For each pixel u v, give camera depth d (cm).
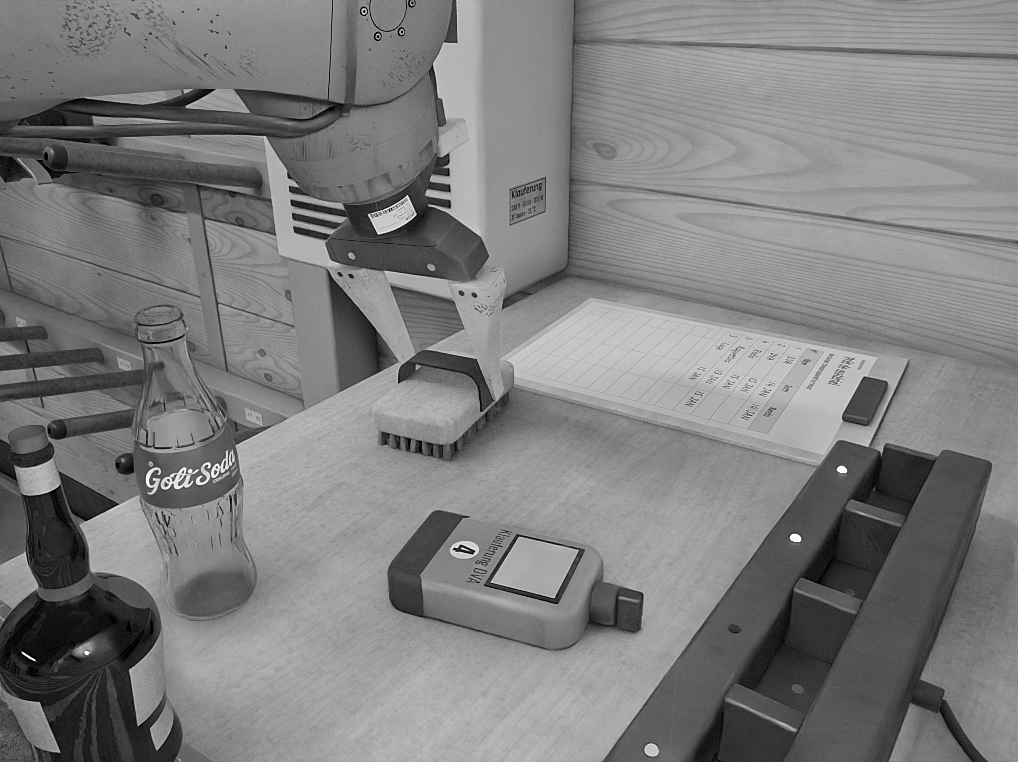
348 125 47.7
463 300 58.7
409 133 50.0
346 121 47.5
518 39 83.7
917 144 76.2
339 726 41.2
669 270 94.7
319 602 49.2
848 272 83.5
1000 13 69.5
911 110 75.5
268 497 58.9
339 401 71.9
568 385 73.3
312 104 46.1
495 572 47.3
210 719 41.7
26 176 128.7
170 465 43.2
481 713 41.8
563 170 96.2
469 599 46.0
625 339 82.2
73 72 37.1
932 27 72.5
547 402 71.4
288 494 59.3
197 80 39.1
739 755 37.0
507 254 91.2
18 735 40.4
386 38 41.6
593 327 85.0
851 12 75.5
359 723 41.3
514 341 83.1
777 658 43.3
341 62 41.0
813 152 81.5
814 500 50.7
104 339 165.1
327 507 57.8
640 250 95.9
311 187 52.1
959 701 42.4
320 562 52.5
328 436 66.5
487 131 83.2
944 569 42.9
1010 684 43.4
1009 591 49.7
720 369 76.0
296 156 49.8
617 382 73.8
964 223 76.3
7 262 186.9
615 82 90.6
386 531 55.3
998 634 46.6
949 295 79.0
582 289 96.2
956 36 71.7
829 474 53.2
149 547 54.0
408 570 47.5
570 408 70.4
